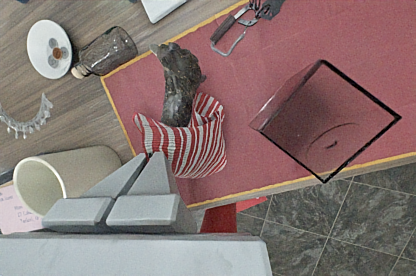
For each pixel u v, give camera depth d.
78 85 0.249
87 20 0.226
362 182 0.875
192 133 0.141
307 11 0.174
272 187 0.218
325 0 0.169
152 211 0.053
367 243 0.930
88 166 0.200
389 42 0.165
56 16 0.234
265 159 0.212
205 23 0.196
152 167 0.081
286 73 0.189
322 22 0.173
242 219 1.057
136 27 0.214
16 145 0.299
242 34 0.184
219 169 0.213
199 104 0.211
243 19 0.181
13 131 0.294
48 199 0.203
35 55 0.235
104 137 0.257
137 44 0.219
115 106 0.242
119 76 0.232
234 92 0.204
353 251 0.954
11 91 0.277
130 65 0.225
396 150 0.182
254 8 0.176
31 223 0.299
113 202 0.064
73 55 0.228
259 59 0.192
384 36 0.165
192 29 0.201
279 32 0.183
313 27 0.176
